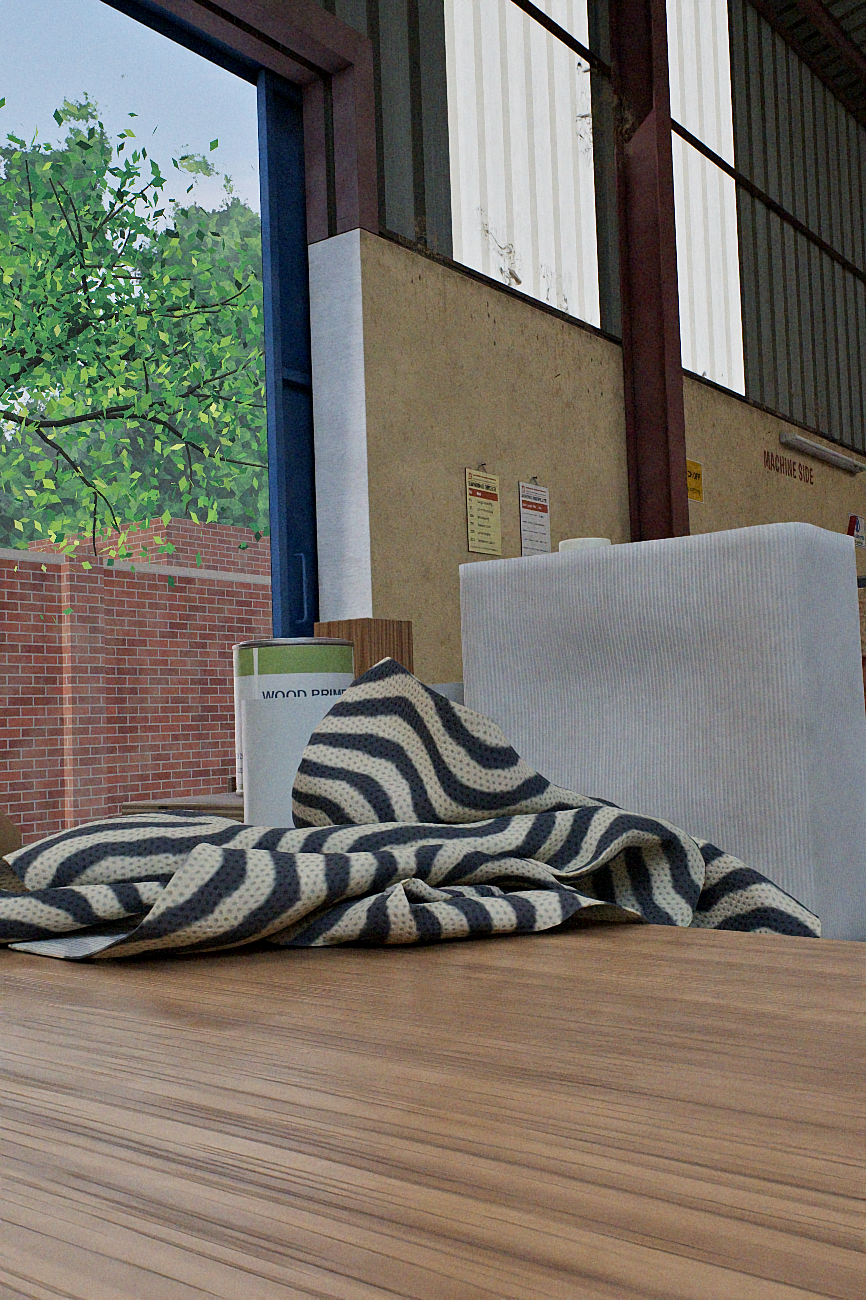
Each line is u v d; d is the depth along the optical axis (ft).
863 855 1.502
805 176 25.820
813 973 0.952
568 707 1.585
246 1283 0.454
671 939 1.115
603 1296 0.434
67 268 31.533
